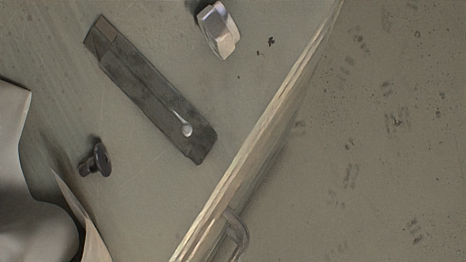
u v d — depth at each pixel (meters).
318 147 1.222
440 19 1.255
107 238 0.489
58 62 0.506
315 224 1.204
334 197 1.211
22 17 0.511
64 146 0.498
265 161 0.860
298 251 1.198
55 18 0.510
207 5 0.512
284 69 0.506
